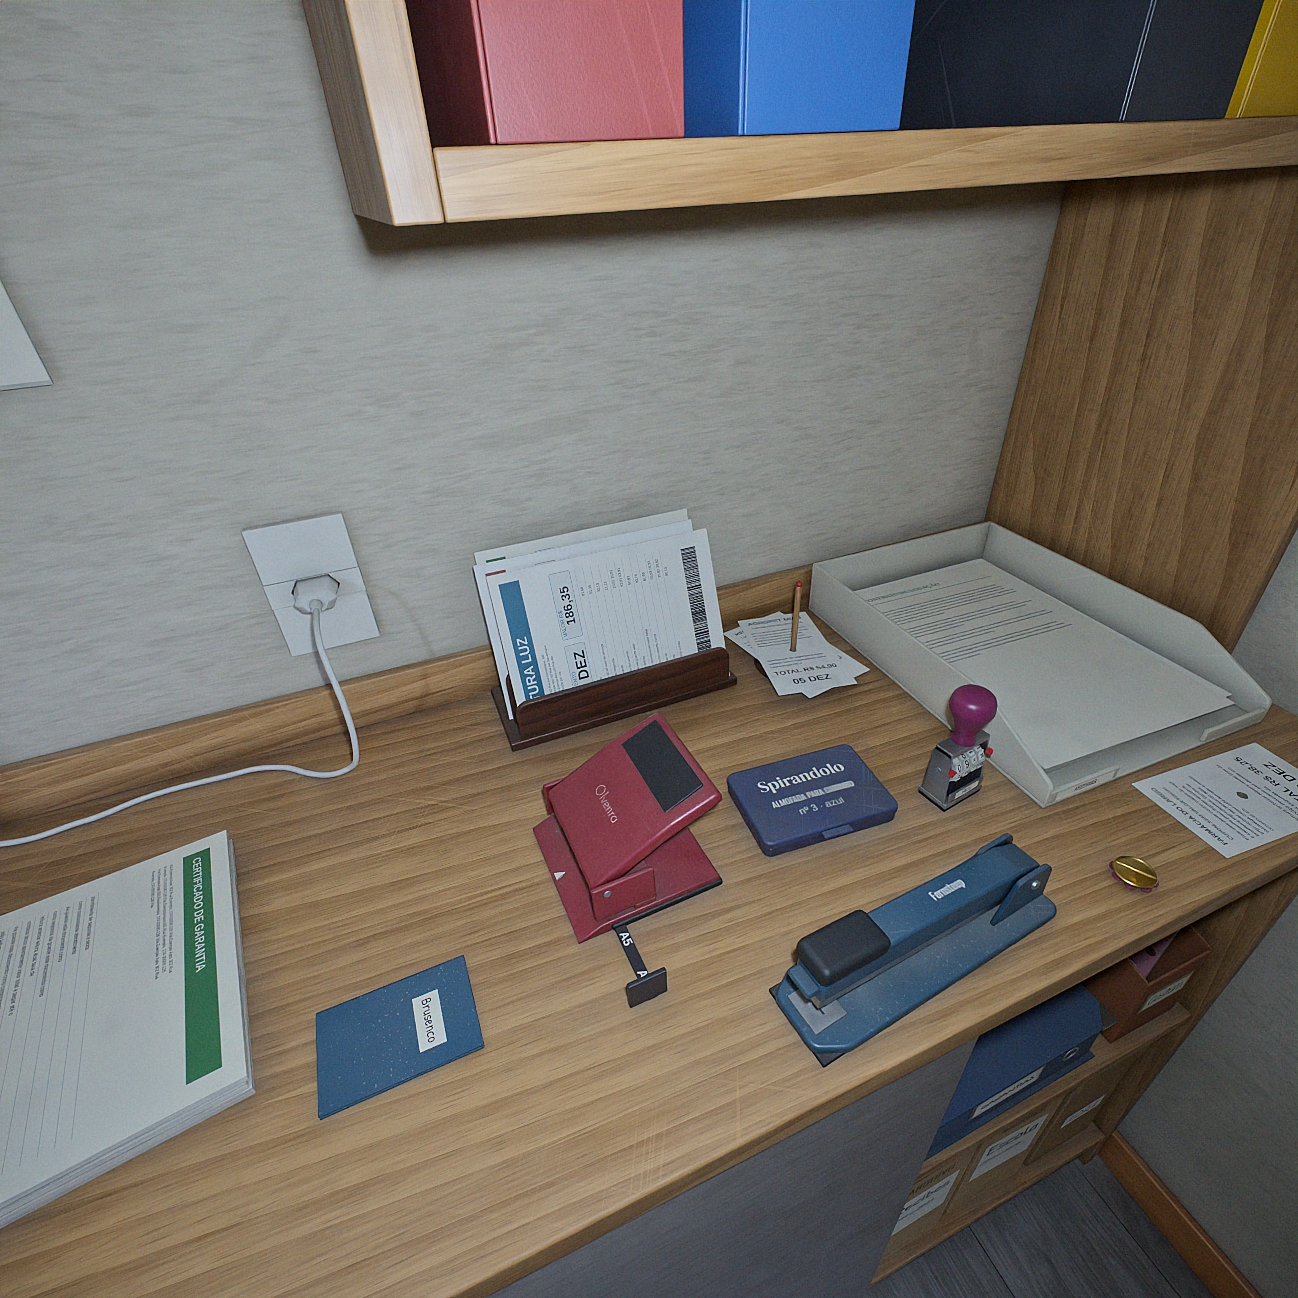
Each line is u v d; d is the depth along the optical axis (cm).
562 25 22.9
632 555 62.7
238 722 60.8
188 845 52.3
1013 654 67.0
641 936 46.2
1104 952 43.8
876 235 62.1
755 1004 42.0
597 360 58.2
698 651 66.6
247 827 55.9
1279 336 54.3
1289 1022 70.6
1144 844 50.5
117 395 47.0
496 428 57.9
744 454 68.4
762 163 27.3
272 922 48.4
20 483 47.4
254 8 40.4
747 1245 46.9
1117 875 47.9
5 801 56.5
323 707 63.2
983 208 64.8
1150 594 68.9
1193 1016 76.2
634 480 65.2
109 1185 35.8
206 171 43.1
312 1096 38.9
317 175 45.2
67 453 47.6
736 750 60.8
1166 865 48.9
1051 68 34.5
